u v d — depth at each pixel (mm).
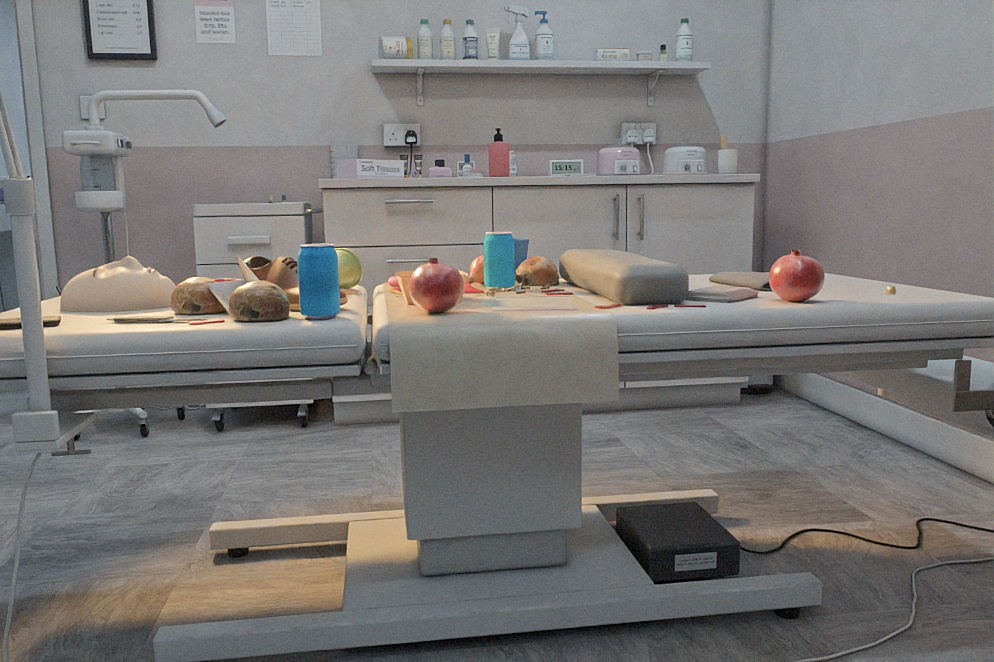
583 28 3352
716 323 1371
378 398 2949
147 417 3157
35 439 1186
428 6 3252
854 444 2664
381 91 3274
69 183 3157
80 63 3101
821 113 3094
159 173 3198
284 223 2850
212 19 3143
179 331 1258
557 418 1569
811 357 1479
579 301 1512
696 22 3415
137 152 3176
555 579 1591
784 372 1552
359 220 2846
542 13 3221
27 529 2063
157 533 2024
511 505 1582
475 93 3328
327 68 3231
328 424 3013
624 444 2705
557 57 3354
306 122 3250
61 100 3110
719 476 2376
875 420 2800
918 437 2579
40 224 3153
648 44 3399
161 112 3167
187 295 1410
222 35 3157
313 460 2588
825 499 2181
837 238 3016
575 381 1329
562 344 1323
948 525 1995
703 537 1705
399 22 3245
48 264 3179
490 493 1572
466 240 2910
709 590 1532
